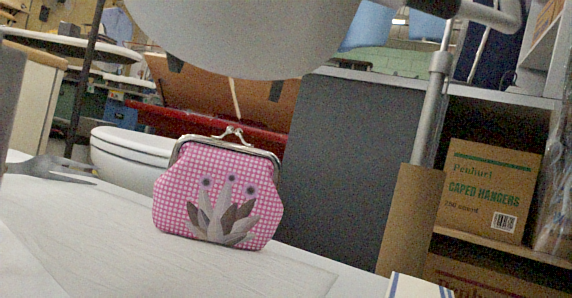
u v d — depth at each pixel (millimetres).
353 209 1171
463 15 100
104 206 302
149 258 217
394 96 1146
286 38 96
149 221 291
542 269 1330
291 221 1244
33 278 130
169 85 2410
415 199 411
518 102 1010
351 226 1170
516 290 1086
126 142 840
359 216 1163
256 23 90
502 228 1075
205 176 264
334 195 1196
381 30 1056
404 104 1133
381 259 431
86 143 4748
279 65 107
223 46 99
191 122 2144
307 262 284
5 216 228
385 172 1142
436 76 759
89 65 1711
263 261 260
